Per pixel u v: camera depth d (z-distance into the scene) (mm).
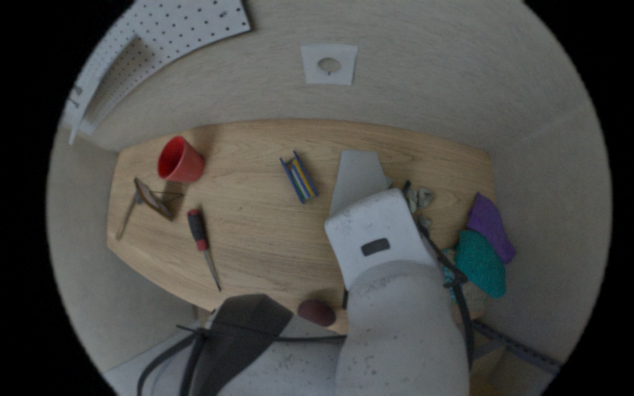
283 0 96
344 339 128
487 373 163
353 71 220
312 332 116
